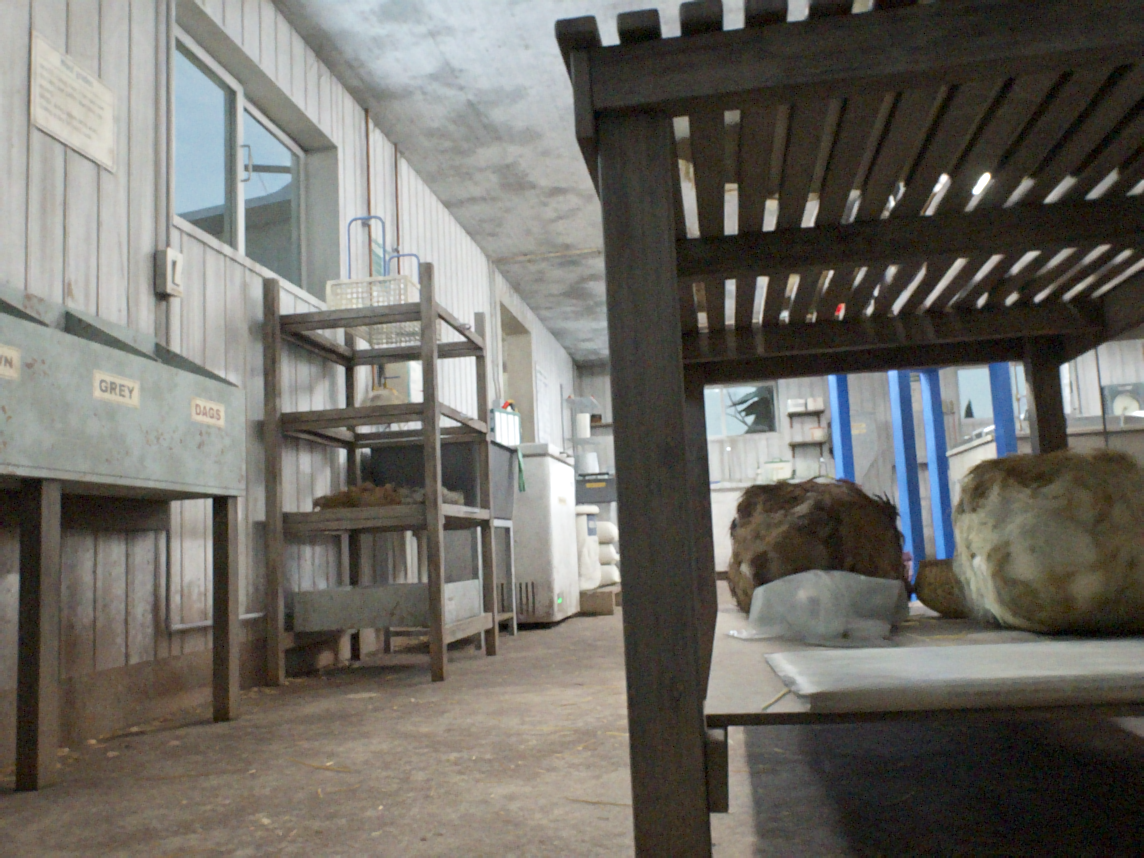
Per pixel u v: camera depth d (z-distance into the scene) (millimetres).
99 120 2358
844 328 2051
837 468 2722
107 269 2364
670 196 892
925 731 1783
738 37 866
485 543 3551
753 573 1748
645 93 874
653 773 830
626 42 886
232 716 2321
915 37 841
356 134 4134
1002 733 1732
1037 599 1352
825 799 1355
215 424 2309
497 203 5432
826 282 1801
